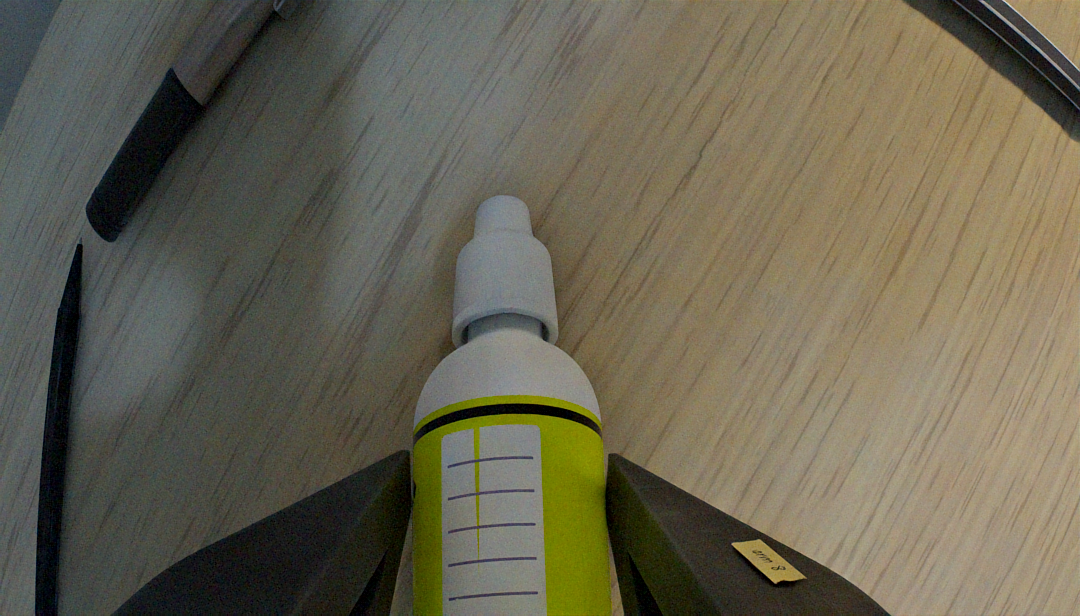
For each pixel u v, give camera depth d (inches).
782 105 6.67
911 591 6.20
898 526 6.26
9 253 7.60
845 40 6.65
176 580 3.25
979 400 6.25
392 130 7.08
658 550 4.33
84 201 7.48
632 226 6.75
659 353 6.63
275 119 7.24
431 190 6.99
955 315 6.34
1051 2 6.41
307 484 6.91
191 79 6.91
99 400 7.26
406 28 7.15
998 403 6.22
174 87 6.88
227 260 7.18
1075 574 5.96
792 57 6.70
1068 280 6.20
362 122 7.12
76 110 7.61
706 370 6.57
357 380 6.93
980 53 6.48
